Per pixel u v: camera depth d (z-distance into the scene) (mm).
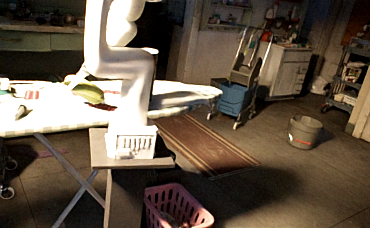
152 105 1233
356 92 4443
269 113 4028
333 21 5277
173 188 1923
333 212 2279
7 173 2125
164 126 3179
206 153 2794
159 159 885
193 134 3110
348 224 2177
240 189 2368
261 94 4496
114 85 1384
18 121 950
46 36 2334
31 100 1106
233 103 3378
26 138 2575
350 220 2222
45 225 1758
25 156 2339
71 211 1888
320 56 5425
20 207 1855
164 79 4708
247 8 3952
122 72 797
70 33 2422
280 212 2186
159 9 6426
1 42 2189
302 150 3162
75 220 1826
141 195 957
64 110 1067
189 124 3318
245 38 4316
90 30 729
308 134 3117
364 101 3612
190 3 3719
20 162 2262
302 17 4771
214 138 3099
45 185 2071
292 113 4165
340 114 4440
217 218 2029
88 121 1038
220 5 3706
